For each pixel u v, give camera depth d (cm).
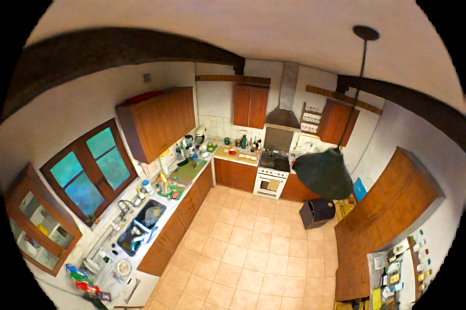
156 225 127.8
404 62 16.5
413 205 48.3
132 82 114.7
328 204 186.2
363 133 188.3
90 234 75.2
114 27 22.2
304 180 47.5
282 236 202.6
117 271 68.2
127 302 51.7
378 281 45.1
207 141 286.0
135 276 80.5
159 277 121.5
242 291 126.5
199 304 104.7
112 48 26.2
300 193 242.3
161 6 21.2
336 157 43.0
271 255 174.7
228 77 217.7
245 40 75.1
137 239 121.6
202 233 206.0
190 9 27.4
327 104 184.6
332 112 168.5
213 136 298.3
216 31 55.4
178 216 169.1
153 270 112.4
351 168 234.5
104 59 25.5
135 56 37.3
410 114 79.8
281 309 96.6
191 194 201.7
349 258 118.4
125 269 74.5
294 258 165.9
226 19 38.9
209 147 270.8
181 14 30.1
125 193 131.1
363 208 136.8
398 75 31.6
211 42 82.1
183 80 203.8
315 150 235.1
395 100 52.2
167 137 159.4
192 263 159.2
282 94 191.6
